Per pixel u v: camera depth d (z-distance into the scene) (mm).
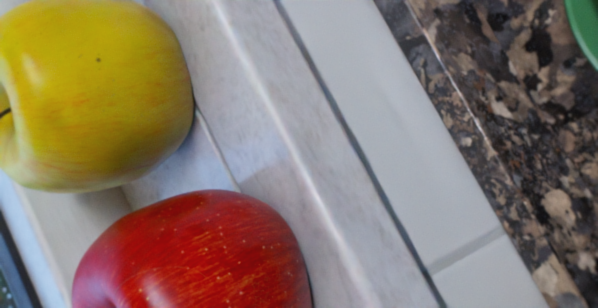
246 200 251
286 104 253
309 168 246
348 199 249
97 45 249
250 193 270
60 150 247
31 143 245
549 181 342
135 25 262
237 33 256
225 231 235
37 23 247
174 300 216
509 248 339
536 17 354
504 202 334
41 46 243
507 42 369
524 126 351
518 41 365
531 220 326
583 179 357
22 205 323
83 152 250
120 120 253
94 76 246
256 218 245
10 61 242
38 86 240
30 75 240
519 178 332
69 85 242
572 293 320
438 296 304
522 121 352
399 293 242
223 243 231
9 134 266
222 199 248
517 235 333
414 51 350
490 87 351
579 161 357
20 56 241
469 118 337
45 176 256
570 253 327
